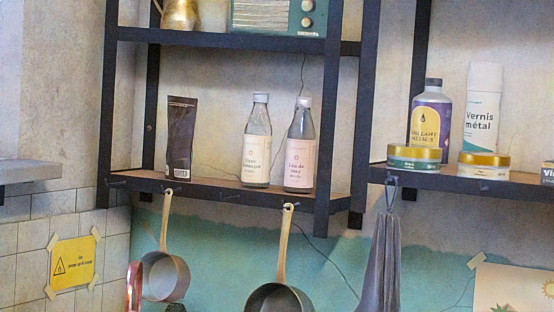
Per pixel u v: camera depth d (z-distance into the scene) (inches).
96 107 106.78
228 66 107.58
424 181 89.76
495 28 97.47
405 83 100.83
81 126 105.14
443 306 100.48
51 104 101.26
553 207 96.29
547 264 96.73
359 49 99.00
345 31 102.81
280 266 96.34
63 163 103.44
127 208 111.62
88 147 106.32
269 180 102.94
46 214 102.10
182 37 101.65
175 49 109.71
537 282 97.06
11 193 97.91
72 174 104.69
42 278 101.69
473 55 98.33
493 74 93.76
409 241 101.41
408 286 101.65
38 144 100.28
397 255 89.53
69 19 102.29
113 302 111.15
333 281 104.46
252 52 106.53
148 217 111.81
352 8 102.44
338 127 103.52
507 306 98.17
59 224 102.97
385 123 101.74
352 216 103.20
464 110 98.87
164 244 100.83
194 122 103.34
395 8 100.86
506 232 97.96
